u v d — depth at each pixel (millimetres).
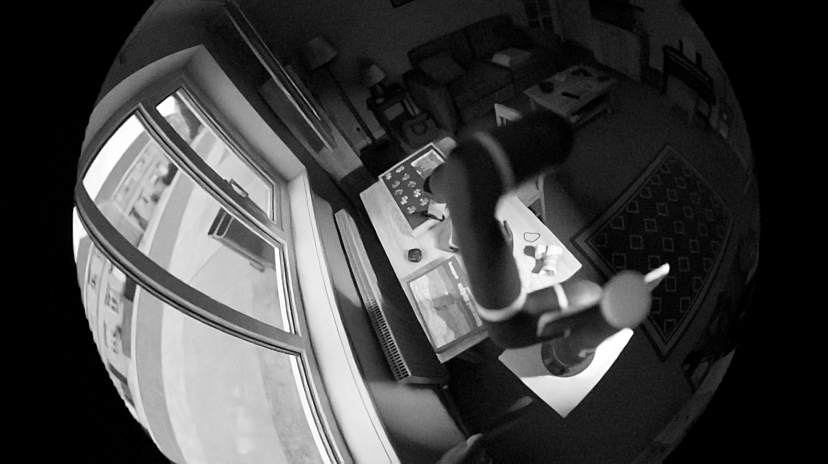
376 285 1302
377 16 2246
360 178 2328
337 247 1421
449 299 991
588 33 2642
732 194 959
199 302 541
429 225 1259
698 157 1372
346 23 2179
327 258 1206
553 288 545
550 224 1811
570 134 342
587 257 1557
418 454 683
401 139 3086
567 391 649
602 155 1913
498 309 474
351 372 826
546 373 719
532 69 2451
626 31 1704
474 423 1268
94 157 207
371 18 2240
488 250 395
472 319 913
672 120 1702
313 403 731
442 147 1570
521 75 2463
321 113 1788
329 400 784
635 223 1494
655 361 951
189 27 677
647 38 1624
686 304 993
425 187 869
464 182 350
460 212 374
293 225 1417
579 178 1902
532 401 1219
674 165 1503
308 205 1461
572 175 1944
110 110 239
